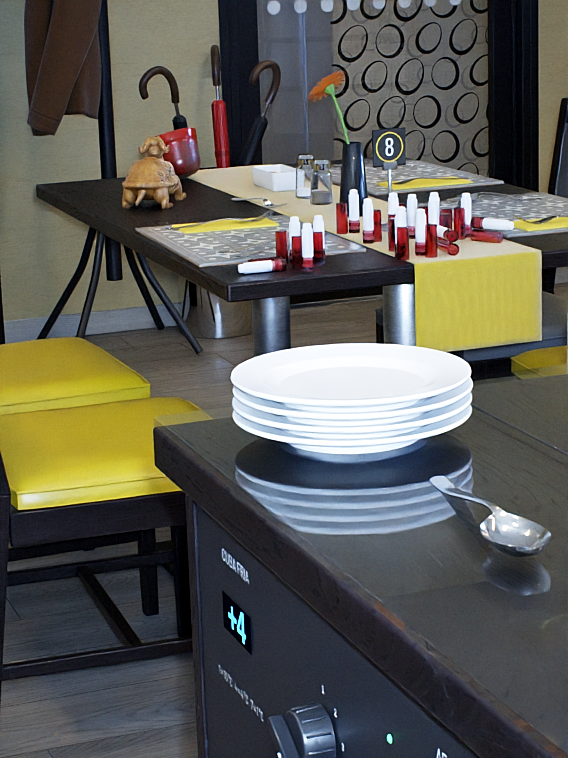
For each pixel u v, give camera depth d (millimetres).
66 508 2772
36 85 5188
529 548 1030
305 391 1293
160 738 2939
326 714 1154
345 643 1114
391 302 3038
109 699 3094
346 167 3188
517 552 1035
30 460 2843
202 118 5833
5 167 5645
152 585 3439
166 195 3368
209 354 5526
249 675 1303
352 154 3181
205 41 5782
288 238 2989
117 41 5683
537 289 2836
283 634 1222
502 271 2808
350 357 1368
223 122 5713
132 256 5634
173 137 3678
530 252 2820
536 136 6253
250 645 1288
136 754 2885
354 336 5698
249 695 1308
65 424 3041
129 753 2890
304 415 1235
